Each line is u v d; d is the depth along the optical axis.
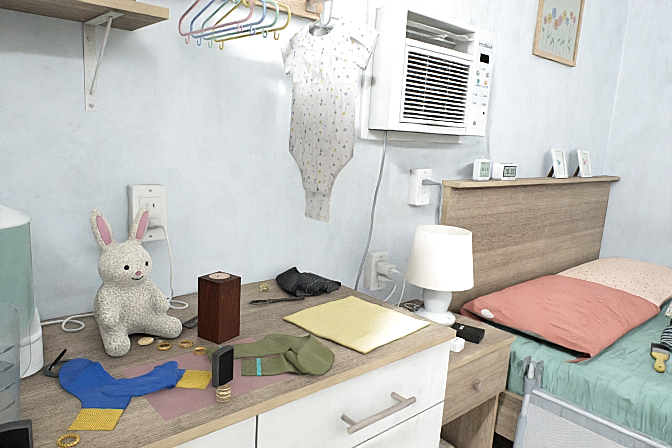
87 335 0.892
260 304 1.086
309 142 1.125
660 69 2.439
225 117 1.136
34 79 0.876
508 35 1.837
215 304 0.877
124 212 1.023
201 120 1.098
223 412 0.678
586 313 1.589
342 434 0.856
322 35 1.099
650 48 2.463
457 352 1.316
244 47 1.135
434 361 1.008
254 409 0.702
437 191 1.720
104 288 0.845
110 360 0.805
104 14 0.814
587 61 2.311
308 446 0.805
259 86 1.180
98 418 0.643
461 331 1.400
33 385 0.715
